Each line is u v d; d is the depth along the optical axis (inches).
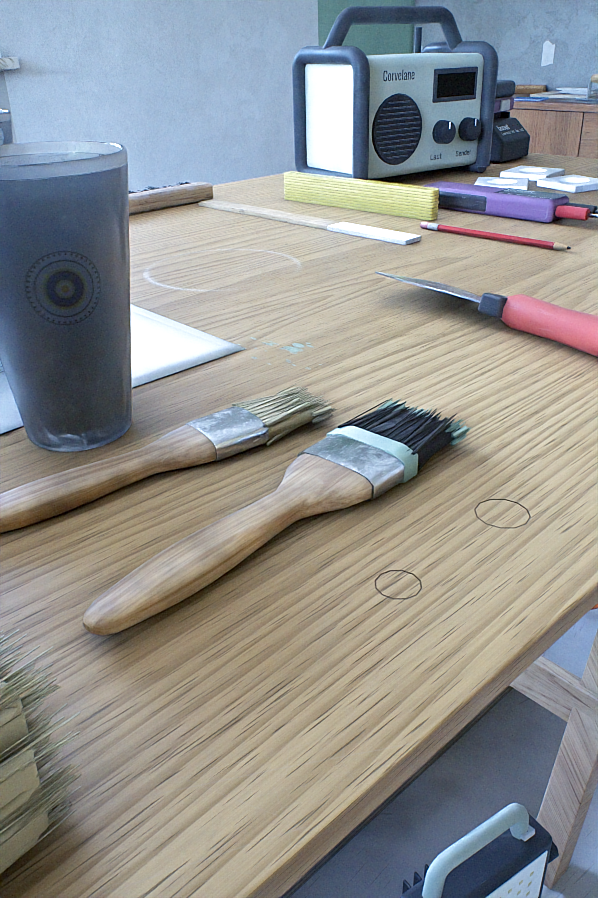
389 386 18.63
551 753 44.98
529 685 37.35
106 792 8.76
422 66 40.95
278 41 110.55
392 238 31.32
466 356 20.23
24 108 89.51
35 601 11.79
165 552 11.81
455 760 44.71
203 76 104.14
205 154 108.45
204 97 105.32
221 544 11.98
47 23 88.12
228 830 8.30
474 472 14.91
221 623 11.24
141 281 27.27
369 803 8.86
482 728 46.72
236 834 8.25
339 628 11.08
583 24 108.15
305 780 8.83
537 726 46.75
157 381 19.26
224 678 10.27
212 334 22.21
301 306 24.30
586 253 29.18
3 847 7.57
